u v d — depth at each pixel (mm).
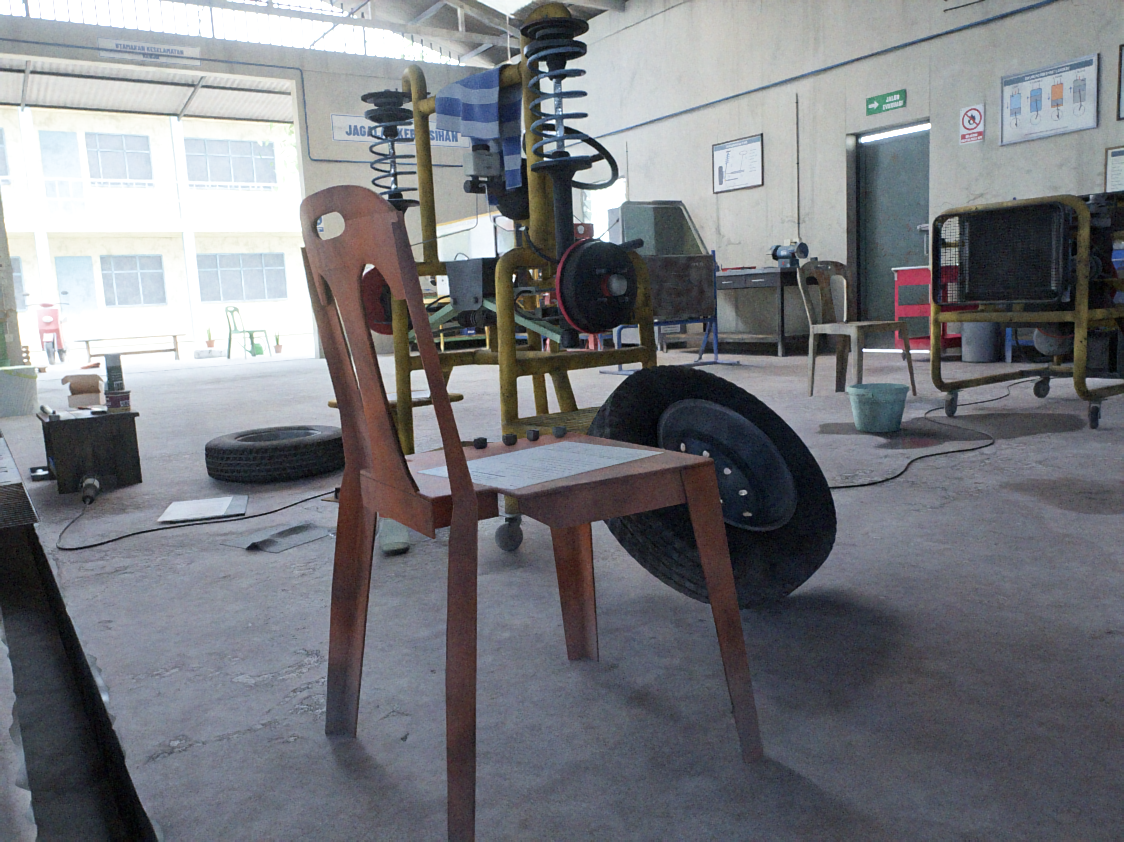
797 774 1246
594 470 1217
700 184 10312
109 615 2073
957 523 2476
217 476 3633
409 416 2810
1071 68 6834
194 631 1938
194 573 2377
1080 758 1249
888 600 1907
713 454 2123
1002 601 1866
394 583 2202
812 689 1506
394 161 2882
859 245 8796
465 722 1050
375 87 12789
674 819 1155
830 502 2016
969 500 2724
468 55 13576
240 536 2749
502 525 2417
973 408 4626
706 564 1244
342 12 12517
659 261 7679
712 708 1456
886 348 8686
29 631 2584
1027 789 1181
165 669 1736
